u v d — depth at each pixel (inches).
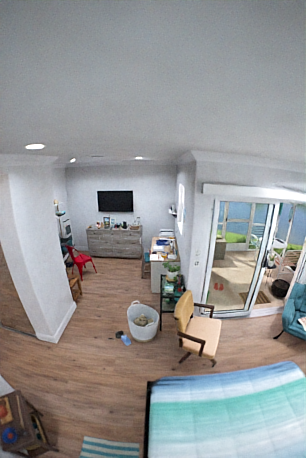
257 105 17.22
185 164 112.63
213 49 8.55
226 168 78.33
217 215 88.02
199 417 38.24
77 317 106.47
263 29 5.79
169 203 186.95
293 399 37.88
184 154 91.61
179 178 150.07
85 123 27.77
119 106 20.64
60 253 99.41
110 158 131.55
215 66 10.66
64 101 16.84
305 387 40.60
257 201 85.61
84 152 76.96
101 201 181.64
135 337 91.13
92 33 6.85
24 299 74.67
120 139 47.21
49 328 81.02
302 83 10.09
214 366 76.63
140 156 116.79
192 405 42.29
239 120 24.37
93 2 4.56
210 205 85.91
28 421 30.24
